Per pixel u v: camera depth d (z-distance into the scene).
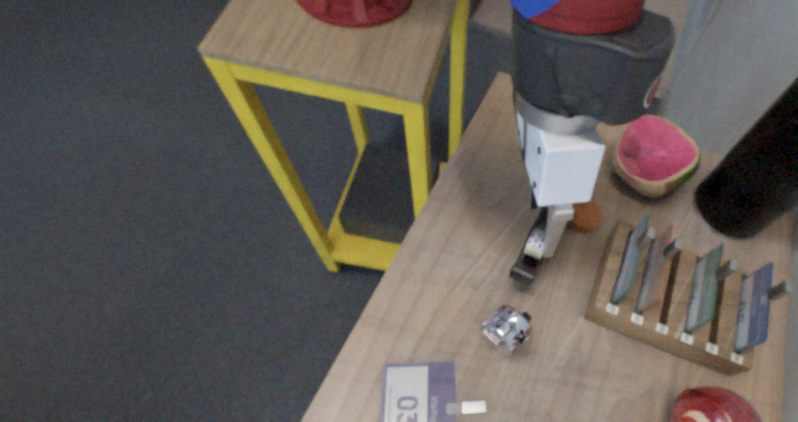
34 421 1.112
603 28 0.242
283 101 1.667
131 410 1.154
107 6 1.741
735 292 0.454
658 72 0.260
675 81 1.867
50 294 1.248
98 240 1.334
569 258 0.488
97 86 1.572
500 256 0.476
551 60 0.260
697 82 1.457
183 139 1.531
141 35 1.703
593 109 0.276
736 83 1.051
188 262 1.346
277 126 1.613
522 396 0.415
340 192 1.532
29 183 1.379
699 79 1.446
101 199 1.392
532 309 0.455
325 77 0.661
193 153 1.513
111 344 1.215
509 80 0.596
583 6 0.231
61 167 1.418
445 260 0.464
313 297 1.357
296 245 1.423
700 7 2.354
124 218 1.376
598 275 0.466
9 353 1.169
